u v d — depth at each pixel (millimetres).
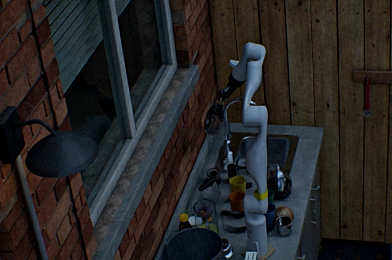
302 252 4453
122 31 4703
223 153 4726
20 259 2603
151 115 4015
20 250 2601
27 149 2629
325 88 4759
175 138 4177
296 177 4478
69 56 3343
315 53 4651
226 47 4773
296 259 4247
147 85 4275
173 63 4316
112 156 3686
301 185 4416
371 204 5127
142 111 3968
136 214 3662
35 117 2663
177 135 4208
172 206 4186
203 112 4682
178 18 4236
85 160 2399
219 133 4902
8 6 2443
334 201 5184
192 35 4371
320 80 4738
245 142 4845
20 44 2548
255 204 3813
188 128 4397
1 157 2467
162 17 4177
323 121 4883
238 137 4842
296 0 4504
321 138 4754
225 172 4574
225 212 4110
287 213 4157
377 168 4971
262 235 3916
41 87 2693
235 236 4136
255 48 3787
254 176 3763
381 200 5093
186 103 4220
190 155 4458
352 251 5300
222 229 4190
